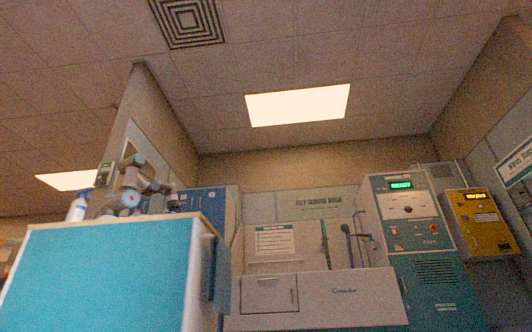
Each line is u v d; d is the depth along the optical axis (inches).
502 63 97.76
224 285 49.60
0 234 221.01
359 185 139.97
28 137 142.41
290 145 156.88
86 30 94.25
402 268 92.84
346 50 105.19
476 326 82.49
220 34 97.13
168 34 96.77
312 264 121.65
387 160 145.89
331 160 149.72
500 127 100.79
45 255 47.69
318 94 123.42
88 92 118.08
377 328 82.70
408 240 97.90
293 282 91.42
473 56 109.83
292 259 123.69
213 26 94.90
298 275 92.36
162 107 117.41
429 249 95.60
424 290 88.81
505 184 85.93
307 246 125.89
